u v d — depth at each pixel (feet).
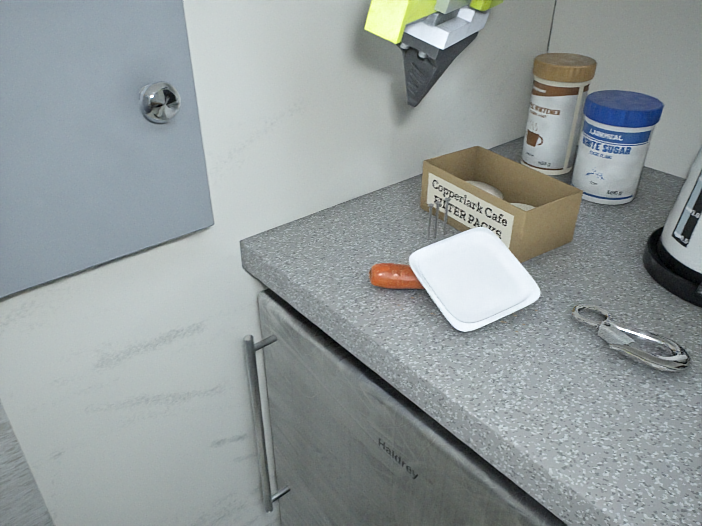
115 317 2.257
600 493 1.429
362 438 2.211
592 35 3.103
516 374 1.779
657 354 1.855
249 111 2.262
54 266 1.711
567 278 2.217
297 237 2.481
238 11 2.070
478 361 1.828
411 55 1.355
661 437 1.574
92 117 1.608
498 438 1.593
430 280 2.061
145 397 2.509
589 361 1.828
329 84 2.453
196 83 2.080
